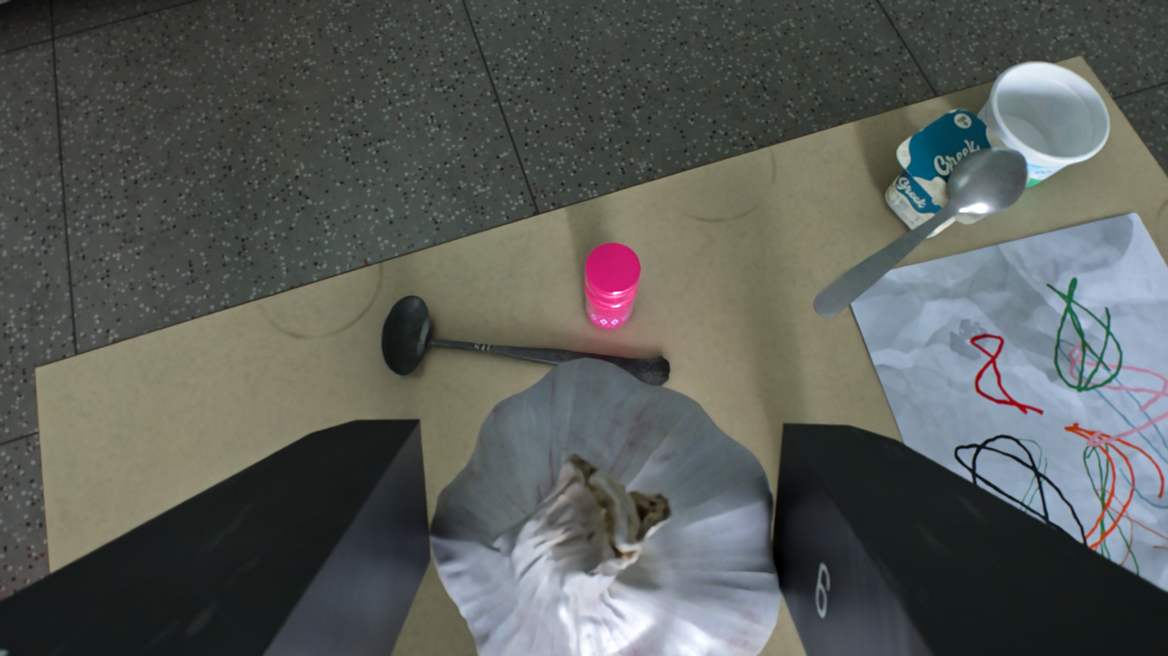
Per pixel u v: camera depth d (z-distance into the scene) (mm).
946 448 366
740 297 395
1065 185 423
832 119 1327
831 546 75
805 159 427
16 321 1171
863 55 1381
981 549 66
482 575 87
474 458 100
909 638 56
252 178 1271
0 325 1168
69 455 360
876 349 384
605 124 1317
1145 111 1343
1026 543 67
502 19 1403
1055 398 375
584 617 80
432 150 1294
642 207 414
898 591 59
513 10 1411
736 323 389
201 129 1307
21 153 1287
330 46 1376
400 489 88
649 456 89
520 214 1249
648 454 89
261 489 77
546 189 1268
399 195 1261
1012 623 55
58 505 352
